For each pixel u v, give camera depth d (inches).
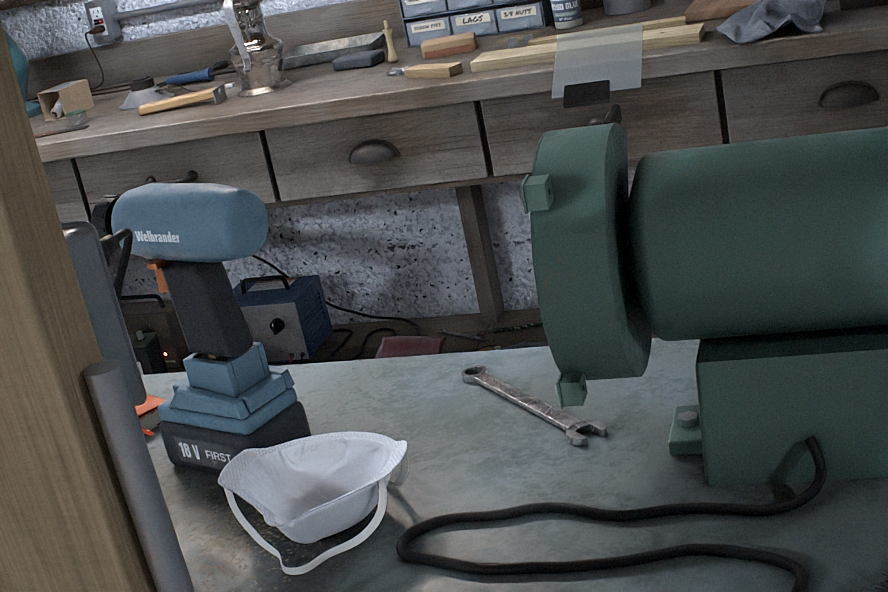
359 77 97.60
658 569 31.00
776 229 31.49
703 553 31.04
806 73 82.75
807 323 32.81
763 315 32.63
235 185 96.96
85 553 23.53
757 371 33.51
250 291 120.66
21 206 21.42
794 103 83.73
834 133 32.97
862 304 31.74
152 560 23.69
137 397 25.77
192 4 117.40
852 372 32.77
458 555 33.44
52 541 23.64
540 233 32.44
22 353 22.04
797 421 33.33
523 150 89.95
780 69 83.10
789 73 83.04
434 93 88.78
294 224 125.01
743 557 30.52
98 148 97.49
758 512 32.15
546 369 43.59
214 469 40.48
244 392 39.45
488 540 33.86
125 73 122.18
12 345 22.03
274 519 33.86
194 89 108.82
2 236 21.17
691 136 86.44
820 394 33.08
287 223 125.19
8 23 124.51
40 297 21.73
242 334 39.55
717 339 35.13
